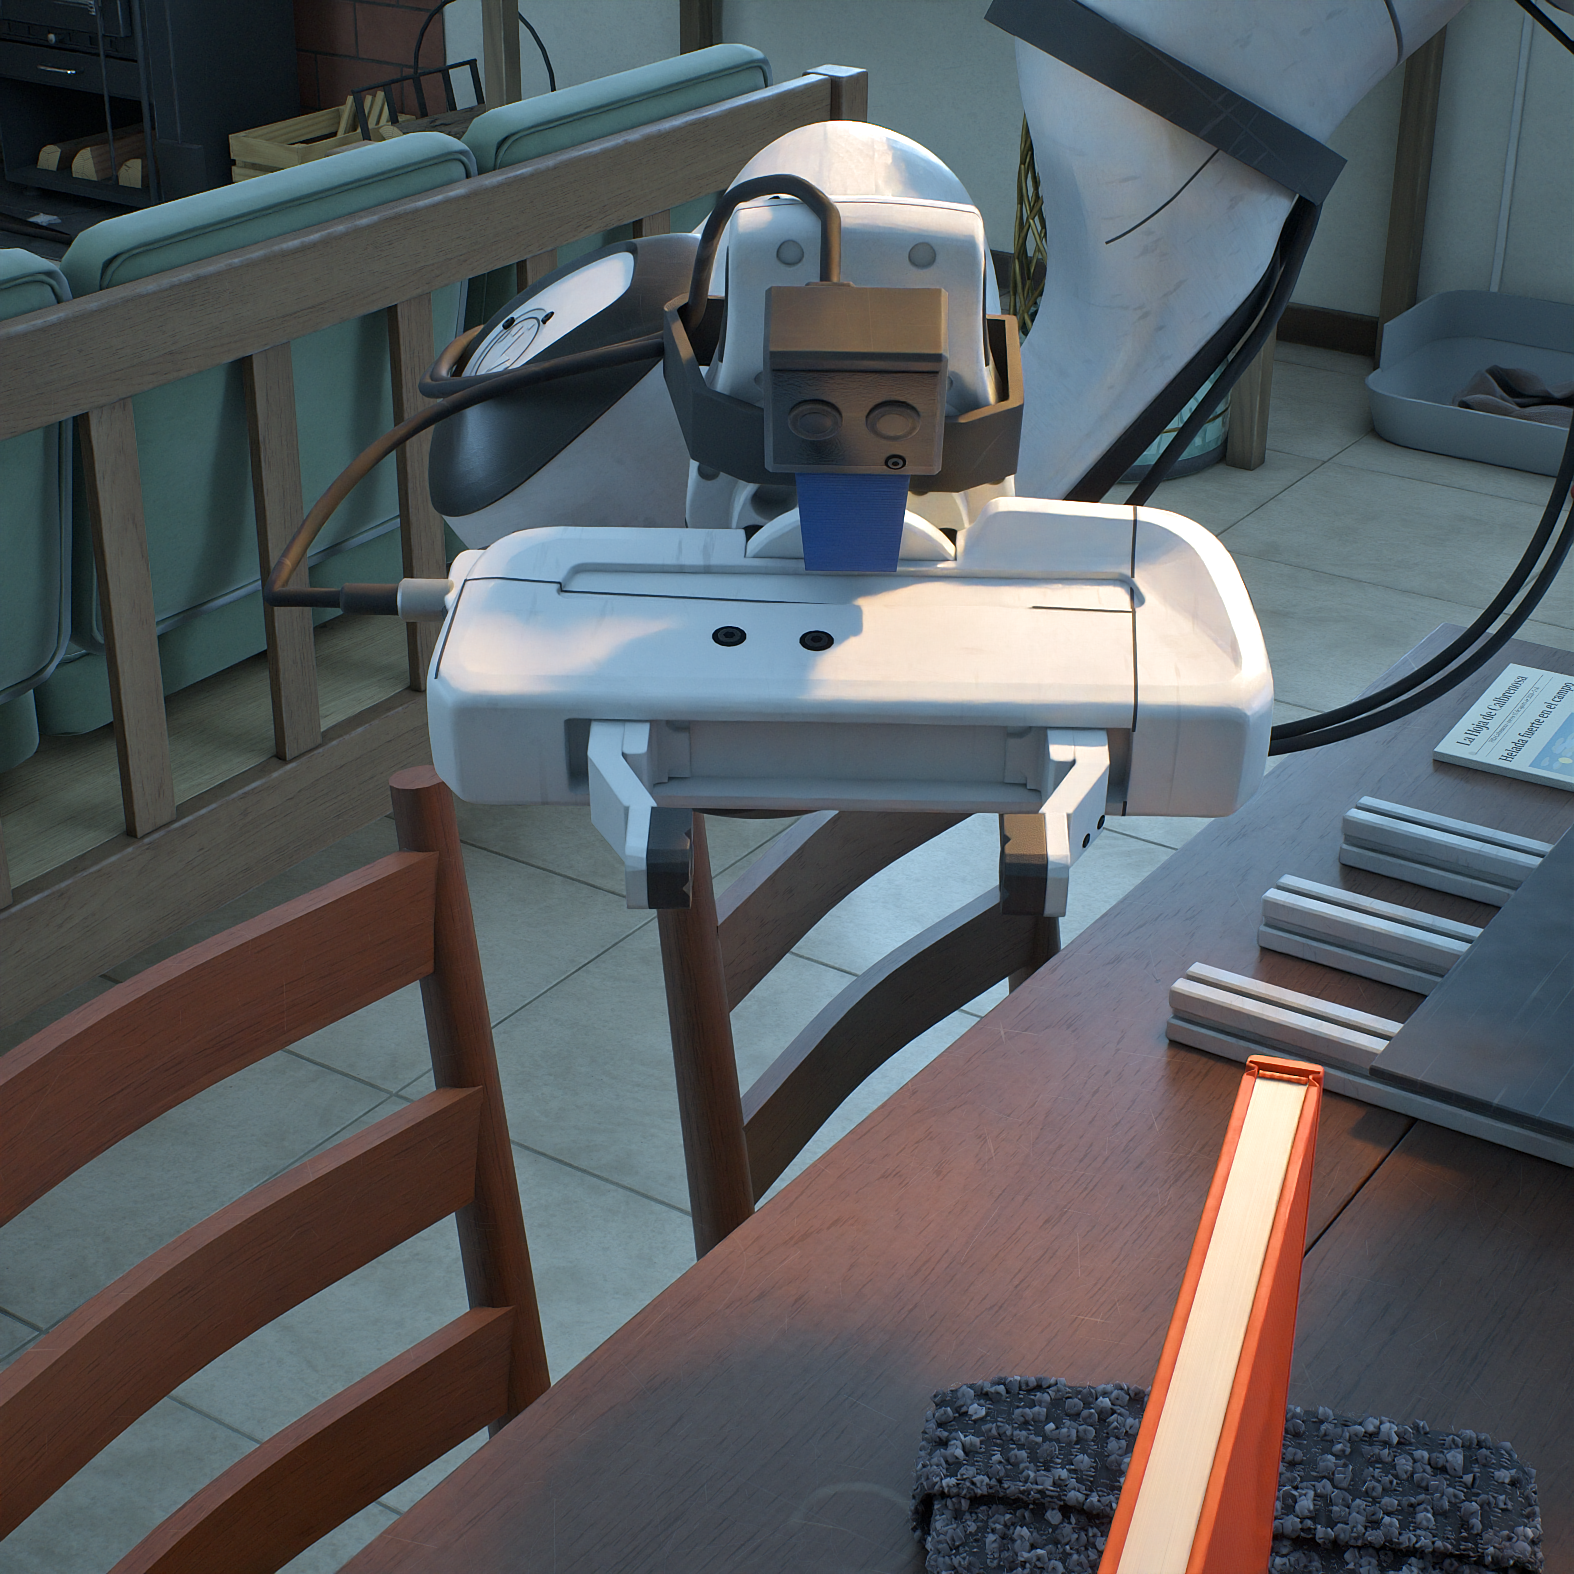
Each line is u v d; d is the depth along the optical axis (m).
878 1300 1.116
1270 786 1.551
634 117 2.873
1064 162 0.807
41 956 2.380
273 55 5.674
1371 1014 1.324
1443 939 1.330
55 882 2.381
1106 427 0.828
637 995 2.797
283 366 2.457
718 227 0.703
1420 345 4.568
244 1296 1.178
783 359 0.606
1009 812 0.645
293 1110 2.599
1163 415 0.833
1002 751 0.642
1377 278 4.749
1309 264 4.810
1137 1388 1.008
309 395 2.577
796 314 0.612
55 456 2.339
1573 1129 1.169
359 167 2.546
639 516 0.778
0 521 2.286
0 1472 1.060
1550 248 4.554
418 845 1.213
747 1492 1.010
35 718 2.526
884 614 0.651
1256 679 0.631
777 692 0.628
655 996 2.796
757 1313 1.107
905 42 5.104
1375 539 3.993
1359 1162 1.208
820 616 0.650
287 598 0.686
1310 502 4.133
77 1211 2.447
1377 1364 1.080
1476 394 4.435
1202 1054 1.289
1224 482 4.211
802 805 0.645
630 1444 1.034
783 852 1.474
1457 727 1.610
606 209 2.792
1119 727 0.627
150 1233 2.418
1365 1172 1.202
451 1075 1.257
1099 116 0.781
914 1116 1.240
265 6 5.619
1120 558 0.667
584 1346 2.277
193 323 2.339
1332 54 0.772
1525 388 4.490
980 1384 1.015
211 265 2.348
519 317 0.806
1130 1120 1.238
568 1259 2.387
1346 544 3.974
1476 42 4.495
